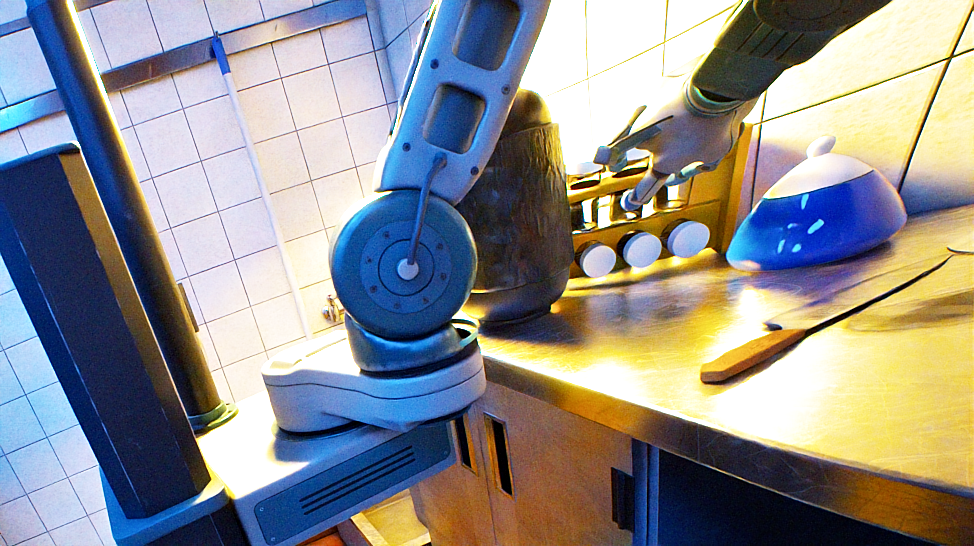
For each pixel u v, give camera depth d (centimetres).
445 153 36.8
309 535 56.8
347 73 151.9
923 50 59.8
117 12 134.6
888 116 62.8
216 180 156.3
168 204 156.0
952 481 27.0
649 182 57.7
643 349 53.1
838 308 46.4
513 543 84.1
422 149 36.8
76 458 178.7
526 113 58.6
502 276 66.6
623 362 52.0
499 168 60.6
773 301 53.3
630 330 58.6
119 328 43.6
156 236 65.4
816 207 56.6
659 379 46.5
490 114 35.3
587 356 56.0
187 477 49.8
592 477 58.3
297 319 177.5
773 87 70.4
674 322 56.7
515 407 68.8
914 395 33.7
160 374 47.1
